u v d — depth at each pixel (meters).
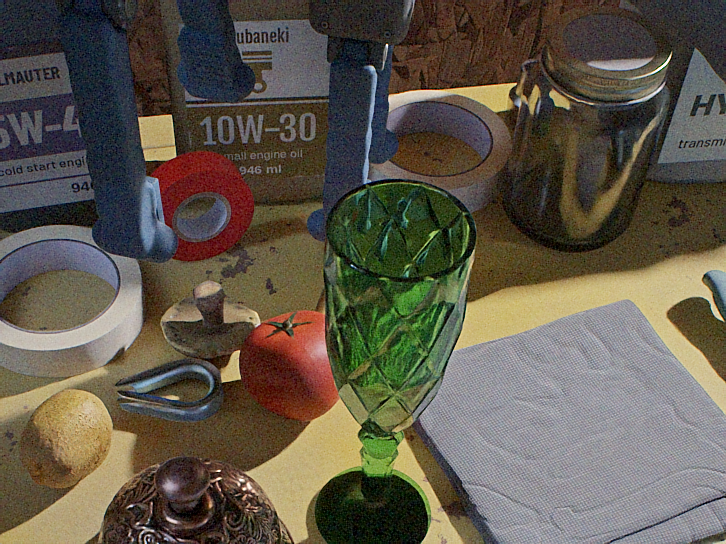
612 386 0.665
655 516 0.612
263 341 0.618
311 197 0.753
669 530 0.610
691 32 0.443
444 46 0.956
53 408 0.591
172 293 0.705
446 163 0.784
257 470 0.631
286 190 0.739
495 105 0.822
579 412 0.653
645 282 0.725
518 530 0.603
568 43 0.651
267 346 0.613
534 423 0.646
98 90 0.455
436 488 0.628
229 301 0.688
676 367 0.674
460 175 0.740
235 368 0.673
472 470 0.625
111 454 0.634
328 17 0.525
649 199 0.770
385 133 0.674
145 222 0.513
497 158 0.751
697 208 0.766
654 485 0.625
